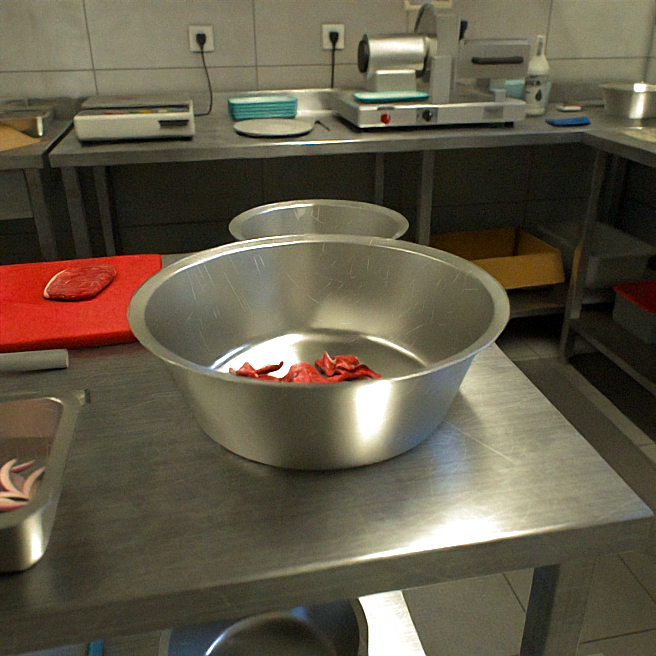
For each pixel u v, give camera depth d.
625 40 2.764
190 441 0.616
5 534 0.444
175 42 2.432
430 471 0.573
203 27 2.419
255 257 0.770
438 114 2.138
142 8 2.364
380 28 2.552
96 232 2.670
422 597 1.502
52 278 0.914
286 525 0.515
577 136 2.163
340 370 0.665
